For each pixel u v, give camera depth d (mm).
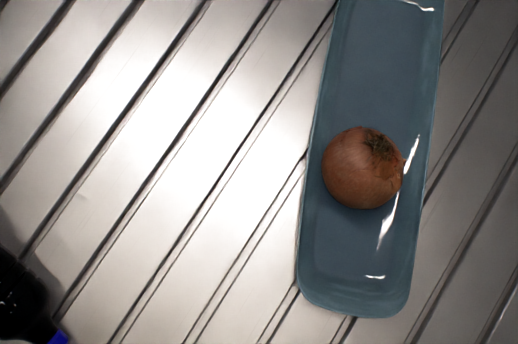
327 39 527
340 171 441
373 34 526
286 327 480
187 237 502
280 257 490
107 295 479
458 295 491
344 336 485
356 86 516
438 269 494
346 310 456
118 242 487
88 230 488
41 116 504
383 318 485
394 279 477
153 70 517
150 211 493
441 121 518
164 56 522
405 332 483
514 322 489
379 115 513
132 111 520
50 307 475
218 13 528
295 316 482
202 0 530
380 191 439
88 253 484
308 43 527
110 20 522
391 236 491
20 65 518
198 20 538
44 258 482
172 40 521
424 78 514
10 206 489
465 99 522
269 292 485
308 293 460
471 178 510
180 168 500
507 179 512
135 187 496
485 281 494
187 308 480
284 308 494
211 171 501
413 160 500
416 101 512
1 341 469
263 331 479
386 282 479
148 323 476
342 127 509
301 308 483
